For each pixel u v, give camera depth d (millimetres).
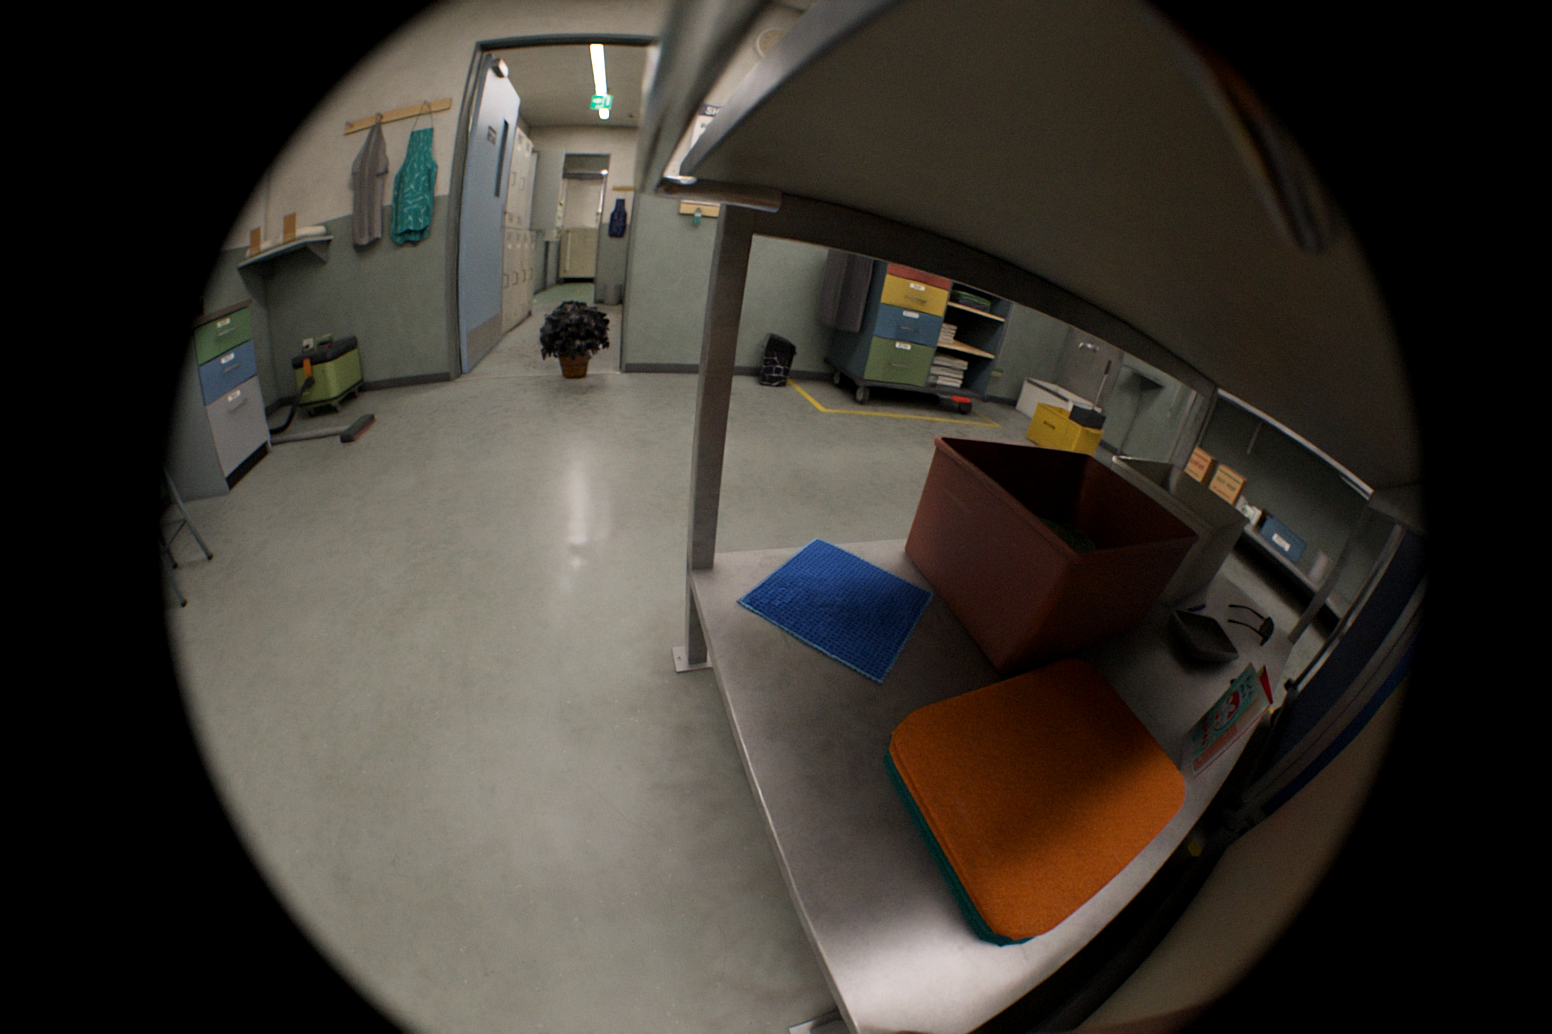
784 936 459
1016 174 195
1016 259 530
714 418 593
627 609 952
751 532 1291
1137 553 550
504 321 2978
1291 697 742
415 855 394
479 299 2235
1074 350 3370
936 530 772
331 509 962
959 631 700
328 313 1454
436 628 764
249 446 939
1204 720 489
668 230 2085
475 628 798
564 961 357
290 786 349
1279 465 1795
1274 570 1858
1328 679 532
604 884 473
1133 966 288
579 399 1999
